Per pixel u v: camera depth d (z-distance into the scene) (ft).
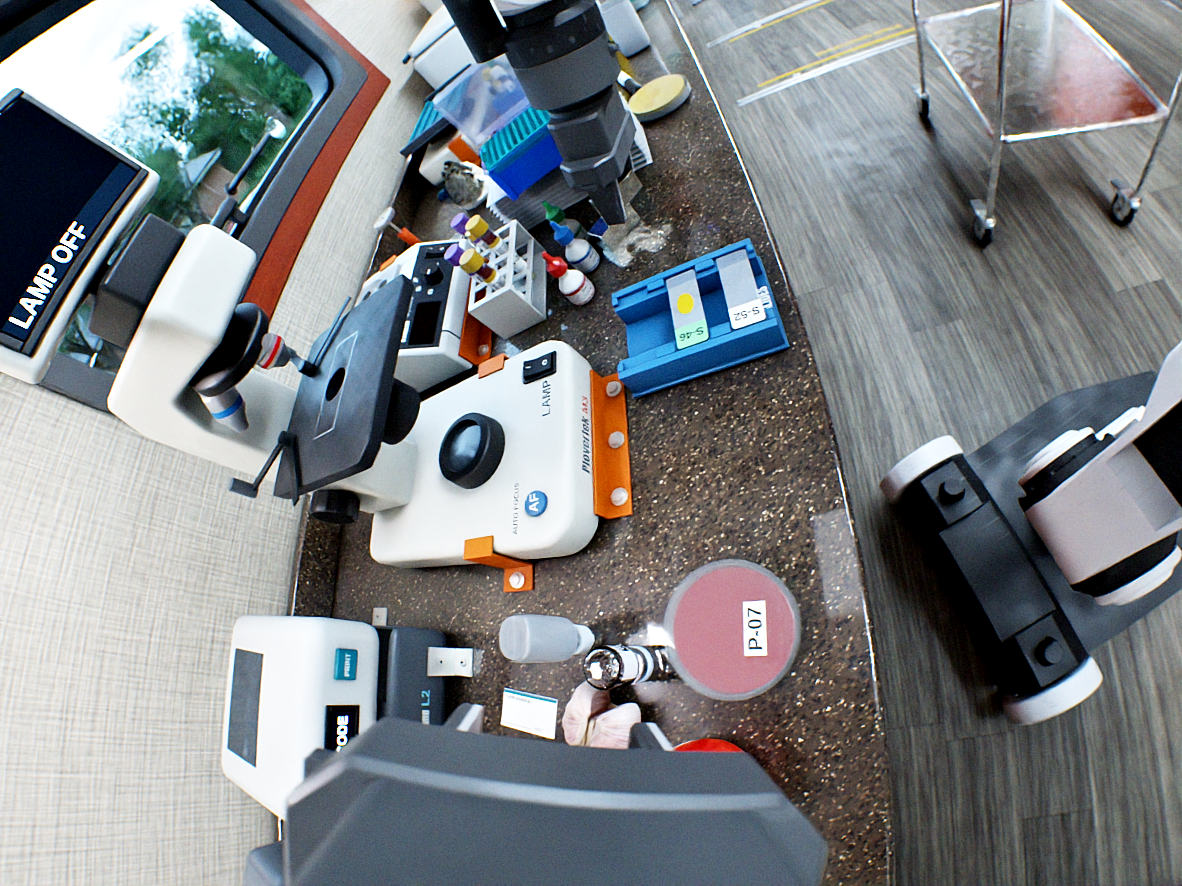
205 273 0.641
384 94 2.826
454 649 1.351
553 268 1.453
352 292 2.344
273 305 1.893
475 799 0.246
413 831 0.201
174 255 0.629
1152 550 1.002
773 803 0.262
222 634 1.414
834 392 3.918
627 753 0.325
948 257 3.671
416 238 2.399
